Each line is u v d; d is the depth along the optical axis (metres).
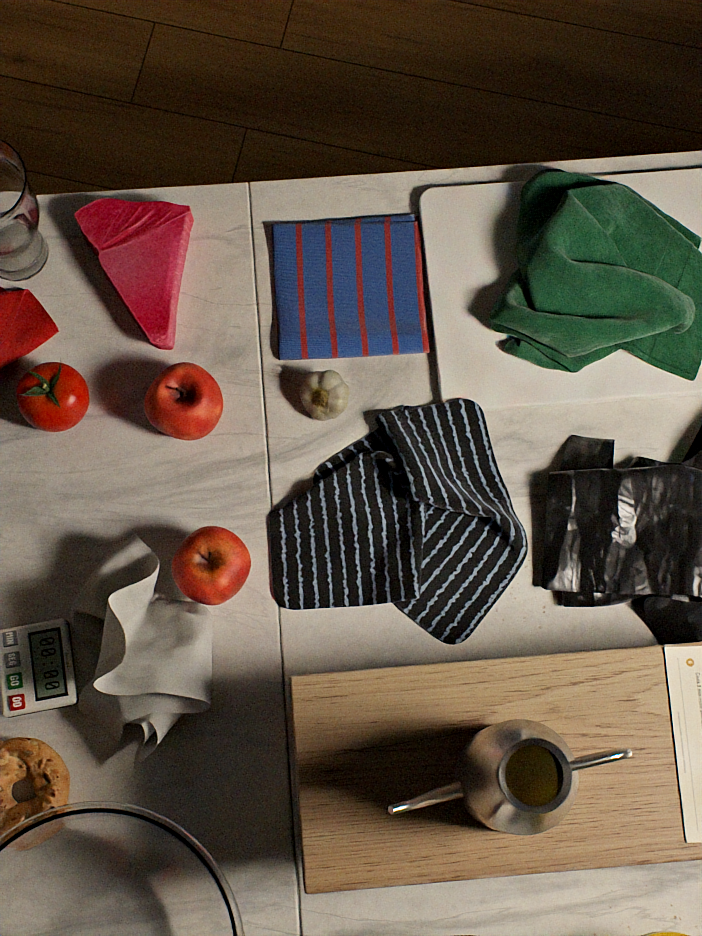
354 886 0.858
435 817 0.872
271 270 1.140
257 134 2.199
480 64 2.249
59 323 1.121
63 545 1.061
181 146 2.189
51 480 1.078
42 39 2.246
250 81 2.230
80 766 1.008
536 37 2.268
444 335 1.112
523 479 1.086
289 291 1.129
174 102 2.215
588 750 0.888
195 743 1.015
